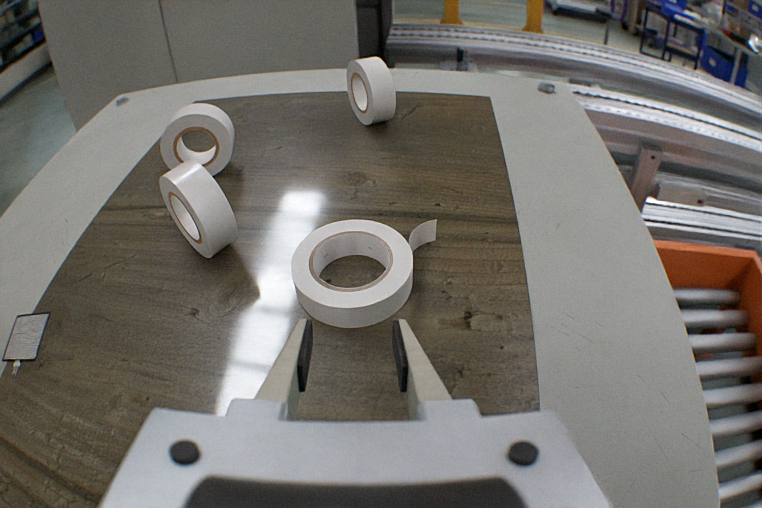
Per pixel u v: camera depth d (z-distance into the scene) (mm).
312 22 909
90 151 376
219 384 186
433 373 119
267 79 451
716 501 122
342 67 995
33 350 195
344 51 961
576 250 241
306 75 449
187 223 243
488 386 181
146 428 72
